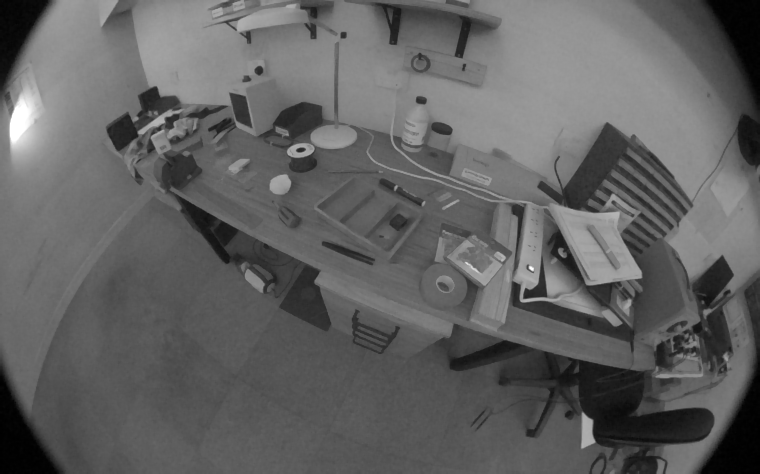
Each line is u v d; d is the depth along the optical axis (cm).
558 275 44.8
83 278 83.2
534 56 41.3
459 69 52.2
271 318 104.1
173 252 117.8
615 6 17.2
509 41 41.6
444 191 61.2
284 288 115.4
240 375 83.3
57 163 46.3
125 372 62.5
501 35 41.3
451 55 51.3
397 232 50.0
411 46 53.3
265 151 66.7
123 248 110.6
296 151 58.6
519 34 38.8
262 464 58.0
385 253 43.1
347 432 74.7
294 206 52.6
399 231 50.2
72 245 71.7
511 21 37.1
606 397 39.5
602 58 30.6
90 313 72.2
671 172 34.8
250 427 68.6
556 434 68.4
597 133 46.0
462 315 39.4
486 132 64.6
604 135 42.8
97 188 88.7
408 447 71.6
